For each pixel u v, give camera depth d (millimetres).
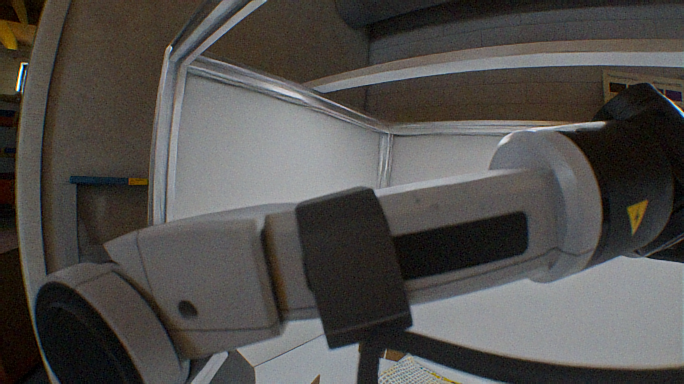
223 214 81
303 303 70
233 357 128
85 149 621
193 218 87
